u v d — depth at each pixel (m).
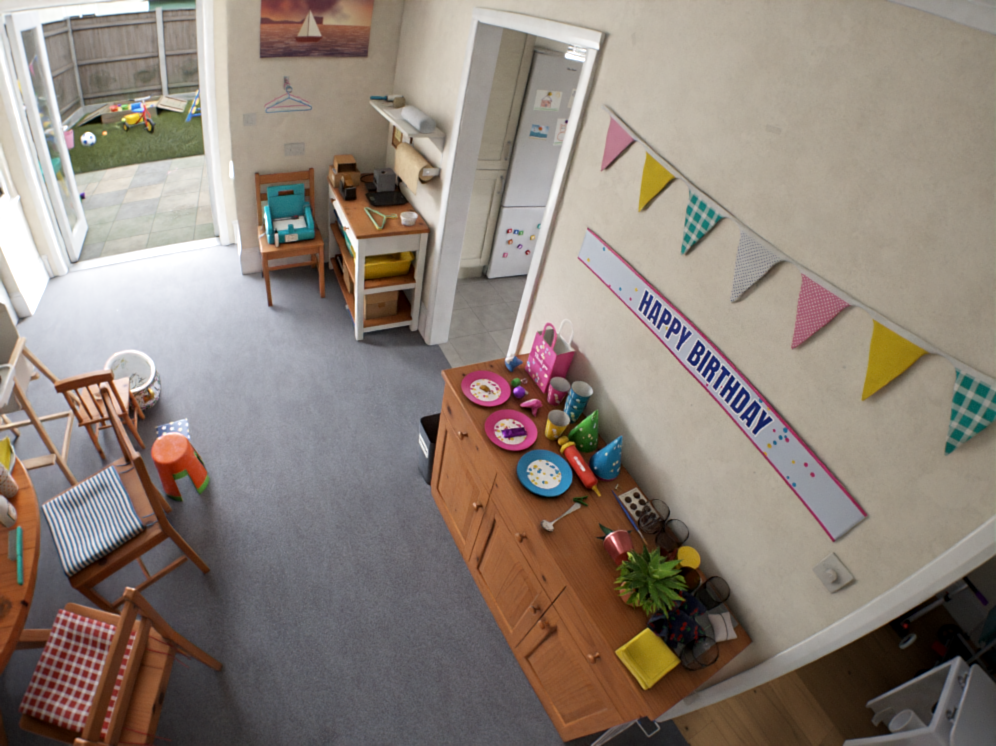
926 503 0.735
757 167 0.961
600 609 1.194
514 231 3.620
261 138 2.755
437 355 3.101
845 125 0.747
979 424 0.620
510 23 1.625
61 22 4.890
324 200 3.317
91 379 1.683
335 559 1.961
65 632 1.027
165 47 6.354
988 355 0.601
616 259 1.457
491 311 3.582
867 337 0.819
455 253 2.742
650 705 1.004
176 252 3.423
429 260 2.887
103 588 1.532
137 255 3.291
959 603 2.125
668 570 1.154
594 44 1.282
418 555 2.070
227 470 2.146
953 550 0.671
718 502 1.270
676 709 1.517
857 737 1.600
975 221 0.579
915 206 0.671
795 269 0.942
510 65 2.679
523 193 3.413
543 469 1.513
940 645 1.878
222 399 2.459
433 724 1.527
